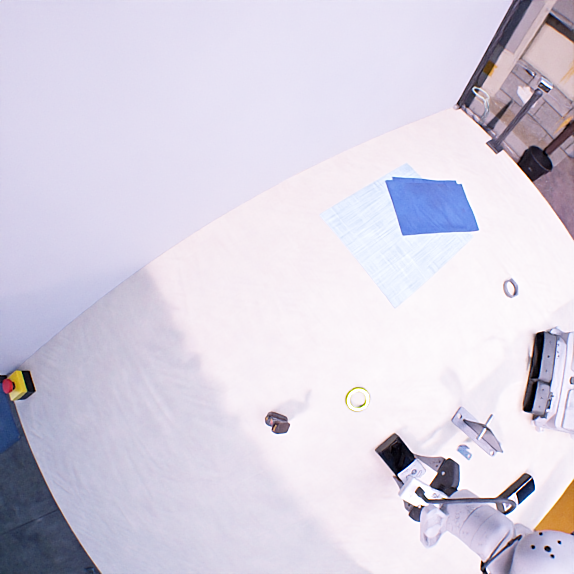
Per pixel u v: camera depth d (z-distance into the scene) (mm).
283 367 534
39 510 991
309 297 574
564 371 435
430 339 541
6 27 97
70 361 535
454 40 429
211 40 249
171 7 183
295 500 450
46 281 404
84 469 456
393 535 411
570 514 690
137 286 588
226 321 562
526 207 640
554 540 122
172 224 543
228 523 432
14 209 252
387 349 538
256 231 619
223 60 286
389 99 562
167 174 418
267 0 227
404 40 386
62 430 482
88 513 418
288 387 522
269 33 277
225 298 576
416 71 497
